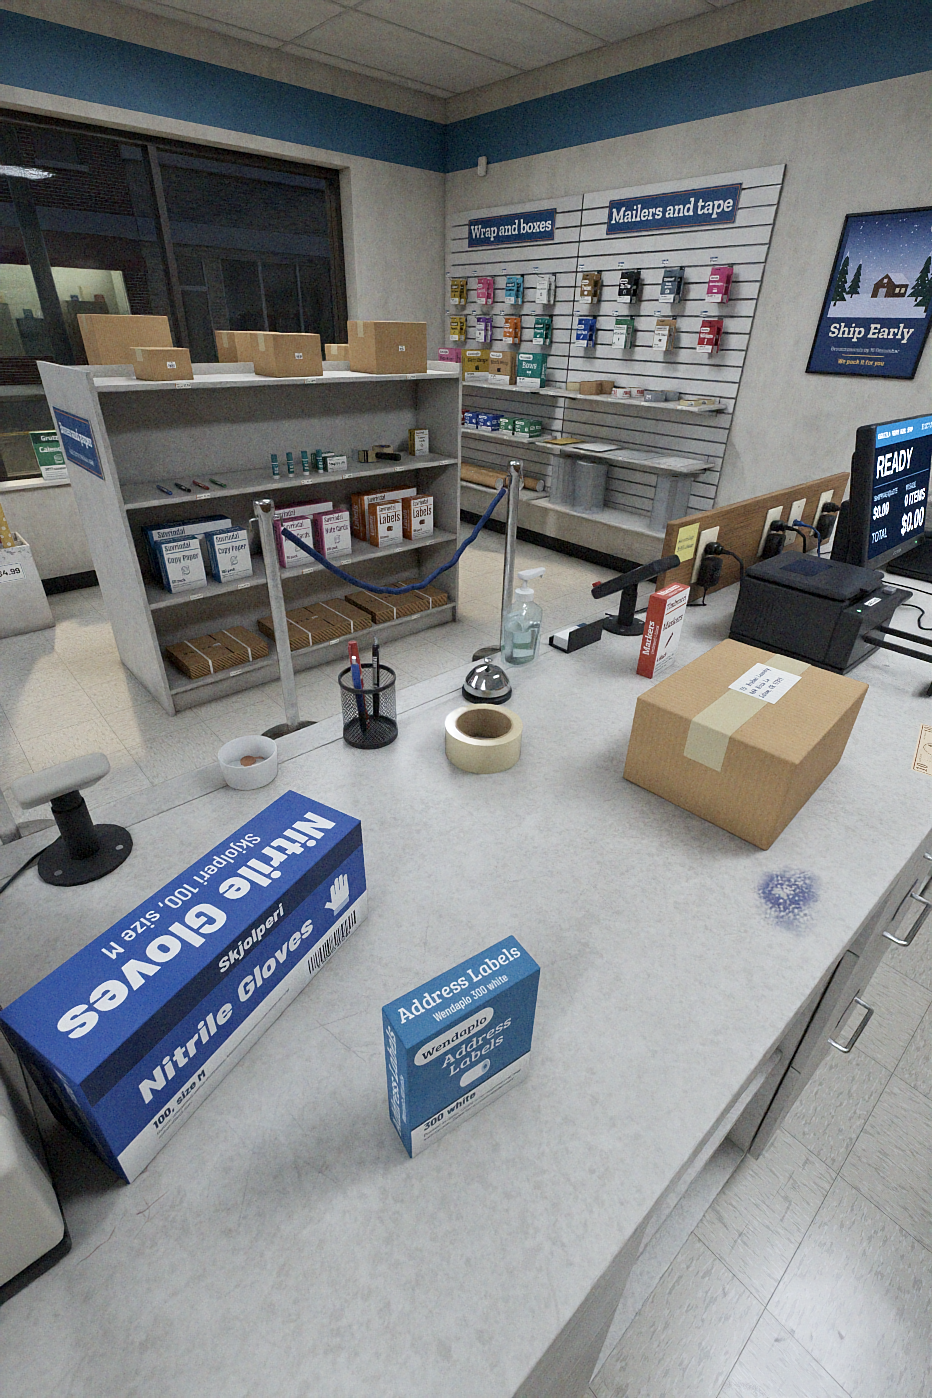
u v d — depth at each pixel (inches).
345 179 160.56
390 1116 19.30
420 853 29.27
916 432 52.41
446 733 35.09
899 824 31.67
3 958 24.06
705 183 126.86
